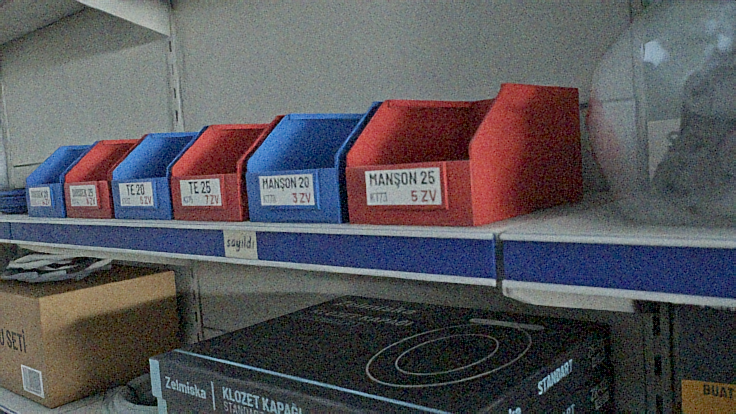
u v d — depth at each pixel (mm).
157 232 853
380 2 1038
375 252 607
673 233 447
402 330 882
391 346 813
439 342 815
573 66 843
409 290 1064
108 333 1360
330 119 853
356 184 643
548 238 488
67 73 1760
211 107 1358
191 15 1368
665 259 438
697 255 424
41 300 1257
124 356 1387
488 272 530
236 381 729
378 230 598
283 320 985
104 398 1198
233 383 733
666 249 437
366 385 683
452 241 549
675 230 460
